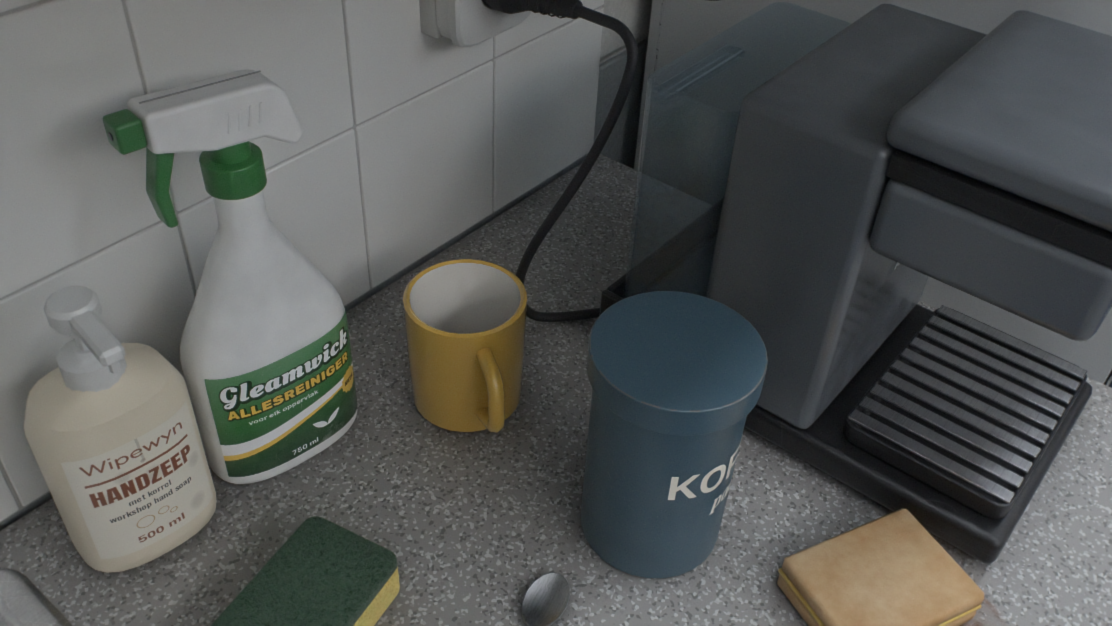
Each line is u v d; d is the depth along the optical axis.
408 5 0.698
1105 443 0.717
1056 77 0.553
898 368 0.695
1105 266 0.484
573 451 0.689
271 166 0.667
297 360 0.613
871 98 0.571
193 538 0.620
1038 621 0.602
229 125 0.515
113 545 0.577
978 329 0.731
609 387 0.525
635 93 1.014
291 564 0.571
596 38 0.902
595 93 0.942
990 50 0.575
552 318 0.785
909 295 0.732
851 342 0.650
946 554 0.603
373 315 0.788
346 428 0.685
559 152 0.938
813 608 0.579
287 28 0.625
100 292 0.602
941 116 0.513
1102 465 0.701
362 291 0.799
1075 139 0.501
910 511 0.639
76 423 0.521
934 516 0.629
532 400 0.725
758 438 0.706
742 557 0.628
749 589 0.610
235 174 0.529
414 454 0.680
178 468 0.578
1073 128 0.509
